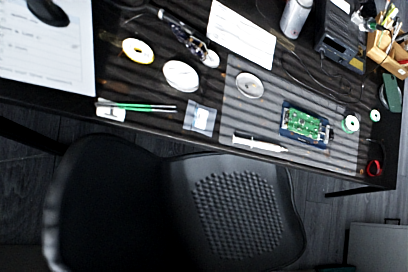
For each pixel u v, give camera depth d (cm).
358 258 146.0
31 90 40.3
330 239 156.6
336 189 158.7
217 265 78.1
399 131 98.3
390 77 89.7
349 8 69.7
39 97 40.9
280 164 70.5
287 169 91.2
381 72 91.1
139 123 48.8
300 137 69.8
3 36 38.5
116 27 46.4
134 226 52.9
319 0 69.5
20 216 79.8
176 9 52.1
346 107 81.2
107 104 45.4
